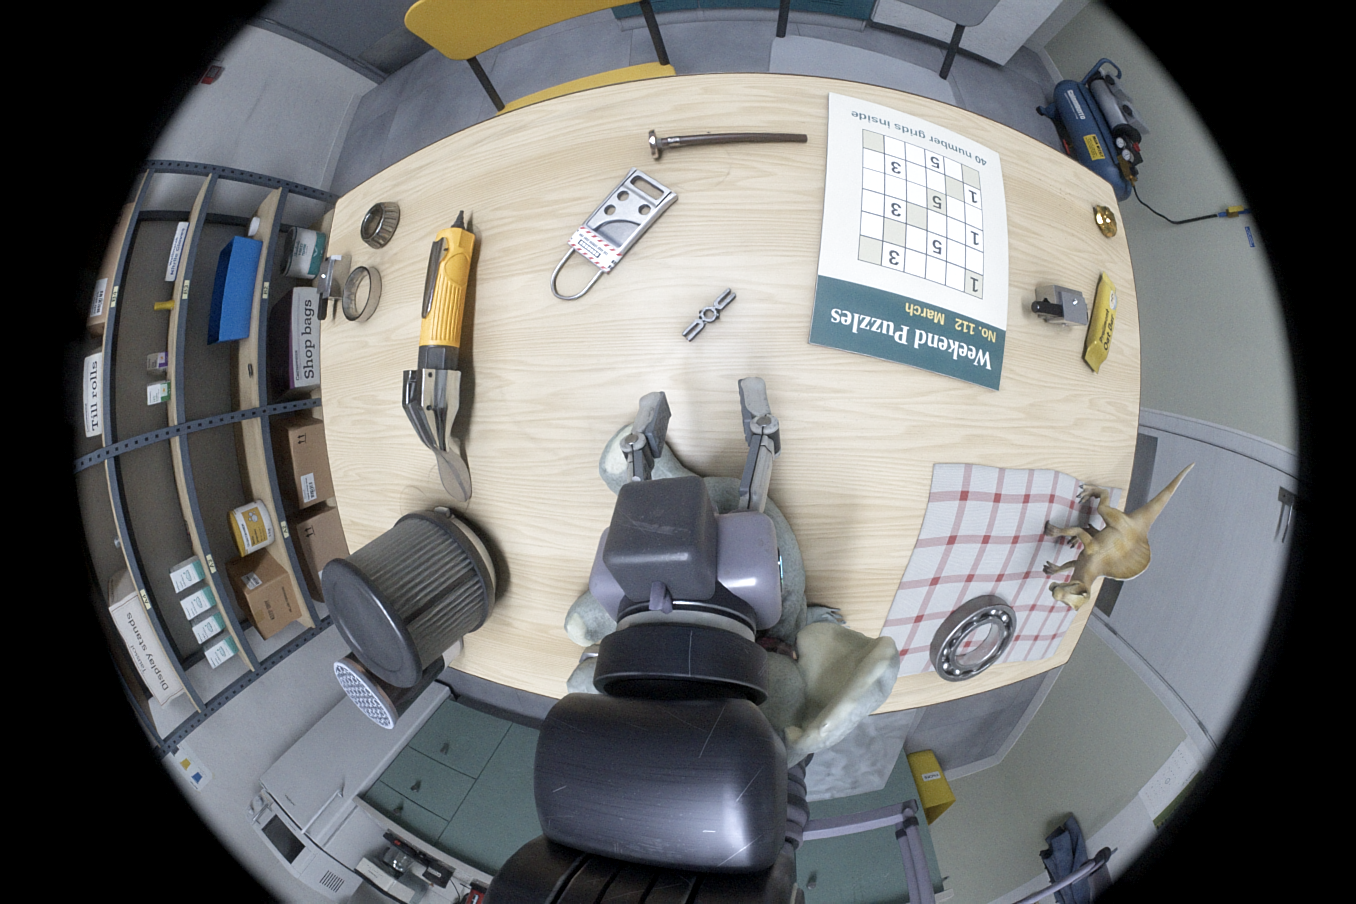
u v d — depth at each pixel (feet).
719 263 0.940
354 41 1.536
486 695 4.690
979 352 0.868
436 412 0.940
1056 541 0.935
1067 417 0.860
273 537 2.673
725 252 0.932
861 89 0.753
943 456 0.955
